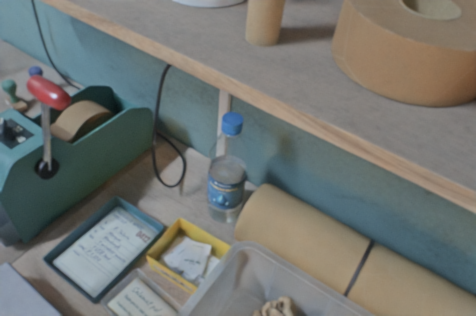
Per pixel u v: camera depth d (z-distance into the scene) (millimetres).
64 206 660
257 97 290
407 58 264
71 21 815
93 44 816
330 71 309
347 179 617
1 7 958
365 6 283
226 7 372
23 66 960
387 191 585
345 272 533
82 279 593
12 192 554
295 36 343
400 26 266
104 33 772
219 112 691
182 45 320
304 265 555
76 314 561
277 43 333
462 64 259
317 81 298
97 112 666
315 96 285
